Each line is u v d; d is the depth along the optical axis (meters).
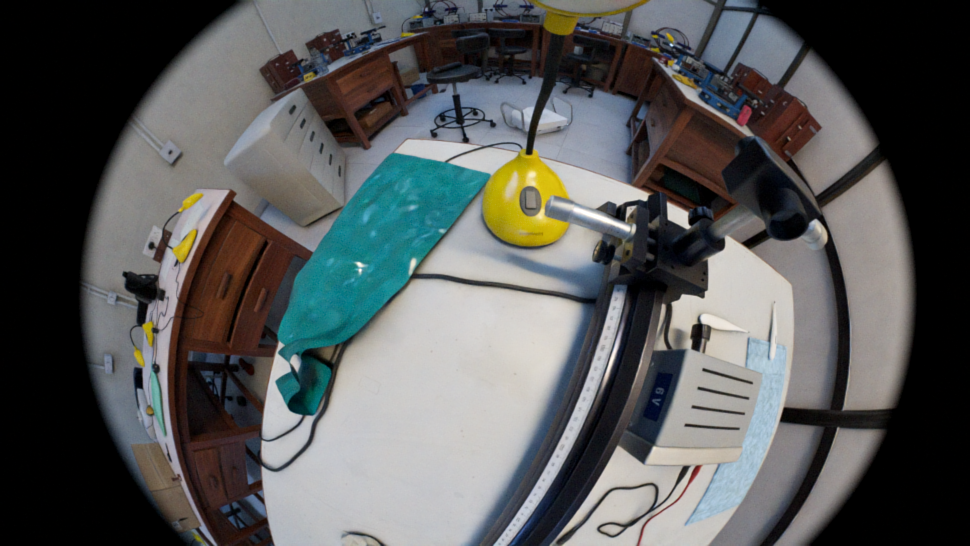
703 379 0.149
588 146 1.486
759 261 0.265
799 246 0.459
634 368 0.148
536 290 0.249
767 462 0.287
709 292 0.250
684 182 1.197
